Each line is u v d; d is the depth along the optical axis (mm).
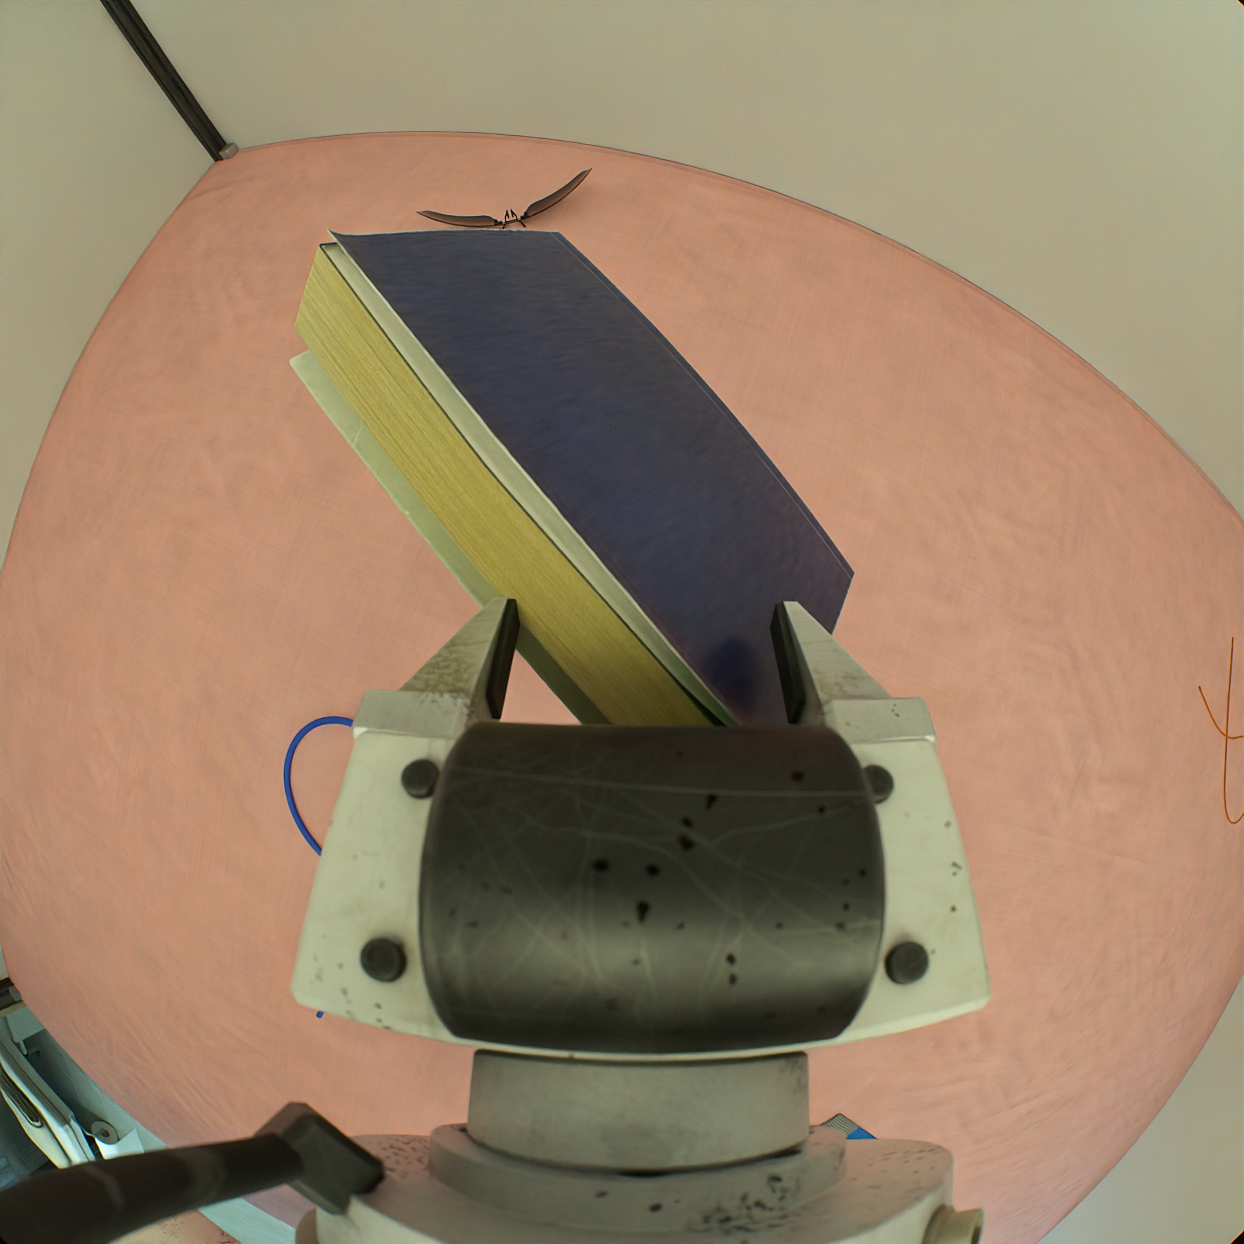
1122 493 349
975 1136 291
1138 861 318
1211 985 289
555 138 379
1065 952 313
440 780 56
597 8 217
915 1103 302
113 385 366
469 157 381
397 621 342
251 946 320
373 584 344
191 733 335
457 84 317
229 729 336
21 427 322
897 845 68
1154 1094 269
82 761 332
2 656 341
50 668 340
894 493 348
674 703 129
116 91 168
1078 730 332
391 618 342
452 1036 51
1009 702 335
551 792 55
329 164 386
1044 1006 307
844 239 369
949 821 69
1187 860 315
